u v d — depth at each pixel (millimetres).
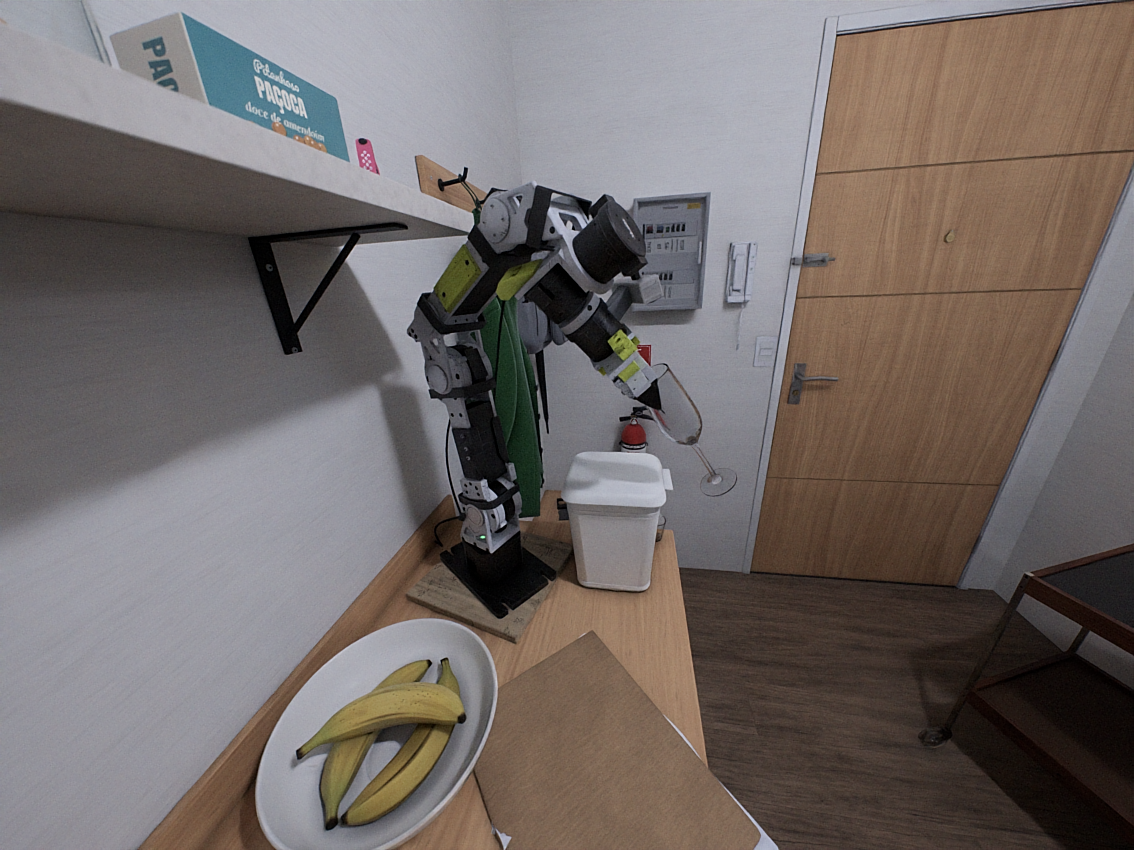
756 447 1611
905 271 1285
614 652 535
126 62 245
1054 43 1021
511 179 1271
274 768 363
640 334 1520
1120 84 1027
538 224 363
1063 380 1320
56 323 269
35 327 259
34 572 260
